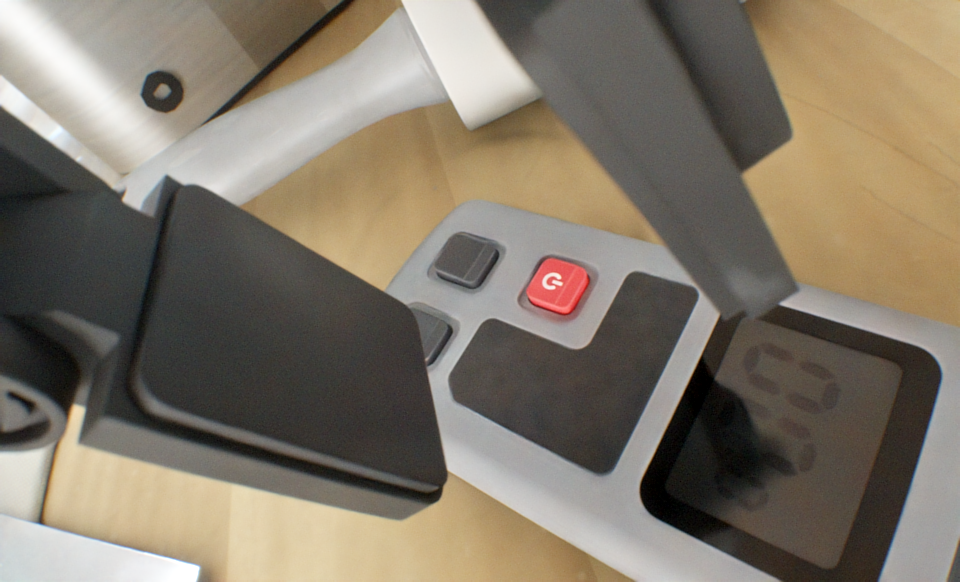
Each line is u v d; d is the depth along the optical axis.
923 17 0.136
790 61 0.145
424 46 0.139
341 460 0.055
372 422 0.062
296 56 0.255
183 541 0.134
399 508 0.064
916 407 0.071
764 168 0.130
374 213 0.173
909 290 0.103
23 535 0.151
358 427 0.060
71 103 0.211
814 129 0.131
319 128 0.160
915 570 0.062
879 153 0.121
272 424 0.051
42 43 0.191
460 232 0.120
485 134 0.174
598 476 0.082
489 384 0.097
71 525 0.151
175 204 0.058
